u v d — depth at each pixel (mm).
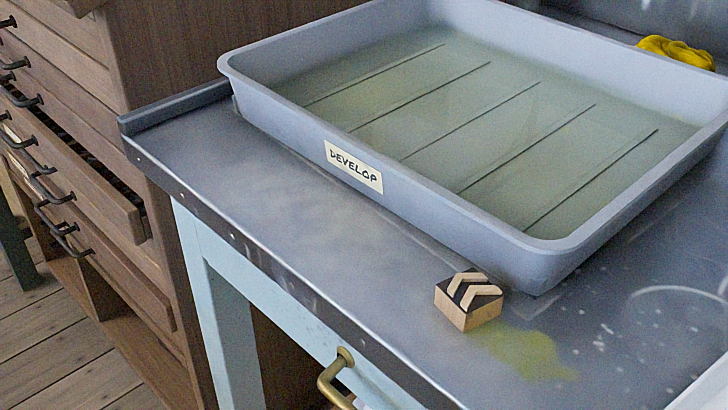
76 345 1599
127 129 649
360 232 538
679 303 475
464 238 493
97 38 740
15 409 1457
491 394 414
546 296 481
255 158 622
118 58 721
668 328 457
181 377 1383
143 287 1024
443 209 492
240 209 561
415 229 541
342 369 581
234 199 572
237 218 552
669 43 768
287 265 508
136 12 711
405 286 489
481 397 412
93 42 754
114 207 887
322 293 484
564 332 454
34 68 982
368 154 516
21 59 1013
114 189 902
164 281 968
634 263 509
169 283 939
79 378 1522
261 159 621
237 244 559
